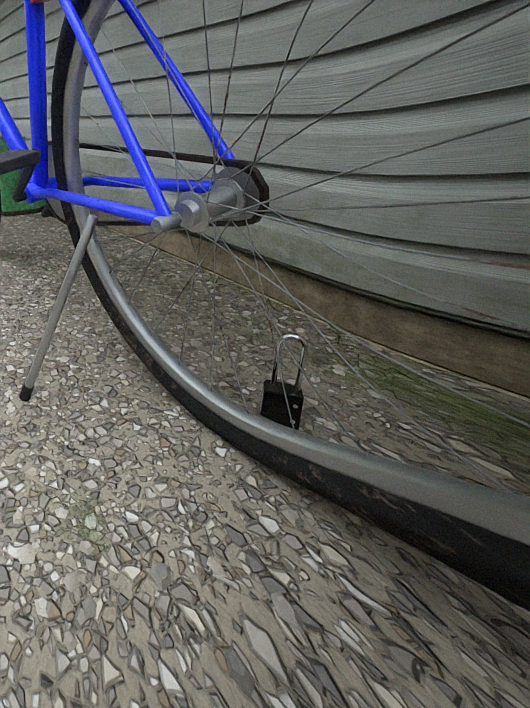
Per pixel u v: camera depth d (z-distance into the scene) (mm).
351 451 402
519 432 594
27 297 1028
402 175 650
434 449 549
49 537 447
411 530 375
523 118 258
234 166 465
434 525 364
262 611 388
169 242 1227
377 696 372
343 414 583
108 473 523
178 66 1050
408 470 370
